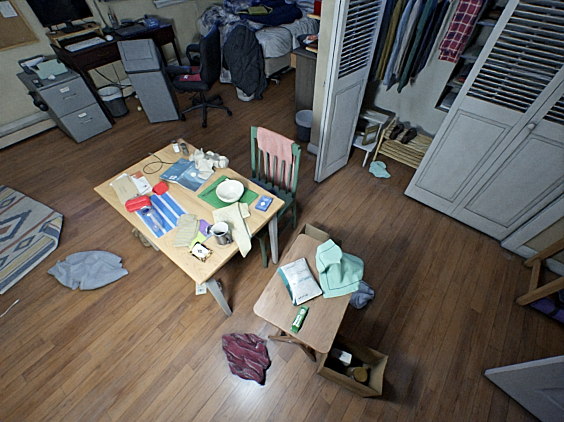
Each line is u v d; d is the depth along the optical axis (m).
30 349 1.618
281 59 3.577
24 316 1.740
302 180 2.595
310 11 3.909
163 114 3.116
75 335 1.672
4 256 2.007
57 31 2.656
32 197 2.396
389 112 2.840
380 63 2.080
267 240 2.146
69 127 2.756
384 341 1.680
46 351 1.612
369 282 1.931
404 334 1.709
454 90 2.207
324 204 2.402
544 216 1.795
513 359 1.628
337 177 2.630
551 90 1.414
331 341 1.077
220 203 1.426
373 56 2.083
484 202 2.048
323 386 1.523
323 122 2.044
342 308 1.162
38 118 2.915
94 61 2.693
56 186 2.487
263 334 1.694
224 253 1.239
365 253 2.085
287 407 1.458
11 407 1.438
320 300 1.183
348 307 1.813
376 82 2.723
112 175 2.594
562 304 1.852
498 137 1.714
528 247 2.020
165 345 1.644
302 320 1.113
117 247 2.081
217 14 3.676
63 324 1.712
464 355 1.637
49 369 1.553
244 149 2.886
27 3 2.478
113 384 1.512
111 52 2.771
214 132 3.076
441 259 2.062
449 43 1.904
